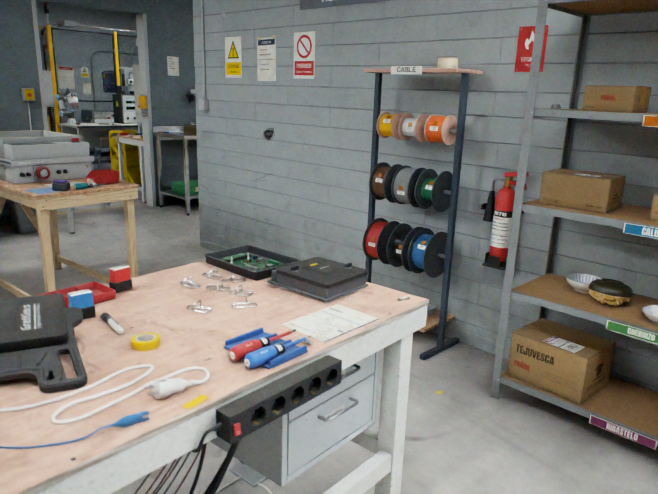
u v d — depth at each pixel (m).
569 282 2.589
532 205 2.434
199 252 4.983
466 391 2.784
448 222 3.014
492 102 2.937
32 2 5.432
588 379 2.461
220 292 1.637
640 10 2.368
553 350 2.517
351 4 3.465
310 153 3.951
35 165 3.430
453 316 3.280
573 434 2.456
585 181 2.336
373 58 3.425
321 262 1.732
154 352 1.253
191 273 1.796
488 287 3.143
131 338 1.274
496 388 2.707
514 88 2.842
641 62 2.430
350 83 3.587
